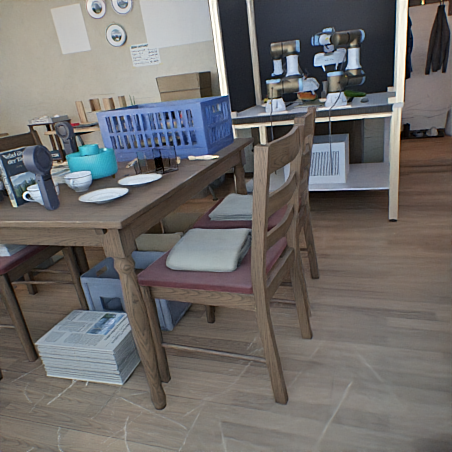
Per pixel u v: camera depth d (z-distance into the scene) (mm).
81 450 1297
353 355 1555
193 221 2352
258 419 1326
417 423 1249
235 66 2963
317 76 3264
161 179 1456
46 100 4698
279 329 1756
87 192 1398
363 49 3093
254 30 3235
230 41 2860
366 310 1817
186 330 1828
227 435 1282
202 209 3461
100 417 1413
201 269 1331
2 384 1639
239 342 1704
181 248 1414
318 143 2861
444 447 1167
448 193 3128
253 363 1574
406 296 1886
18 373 1691
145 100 4323
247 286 1226
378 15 2979
